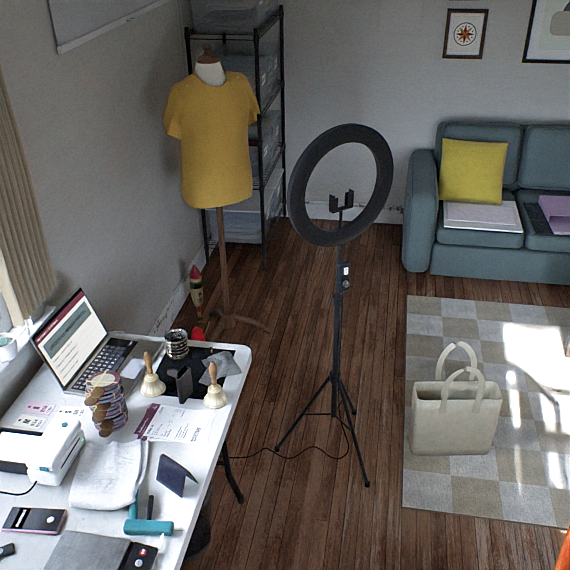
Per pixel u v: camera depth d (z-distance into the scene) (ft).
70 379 7.020
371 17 13.223
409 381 10.638
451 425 8.892
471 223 12.270
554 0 12.457
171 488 5.785
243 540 8.140
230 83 9.291
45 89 7.258
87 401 6.099
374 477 8.966
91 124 8.416
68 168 7.914
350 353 11.322
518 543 8.043
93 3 8.072
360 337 11.713
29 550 5.306
